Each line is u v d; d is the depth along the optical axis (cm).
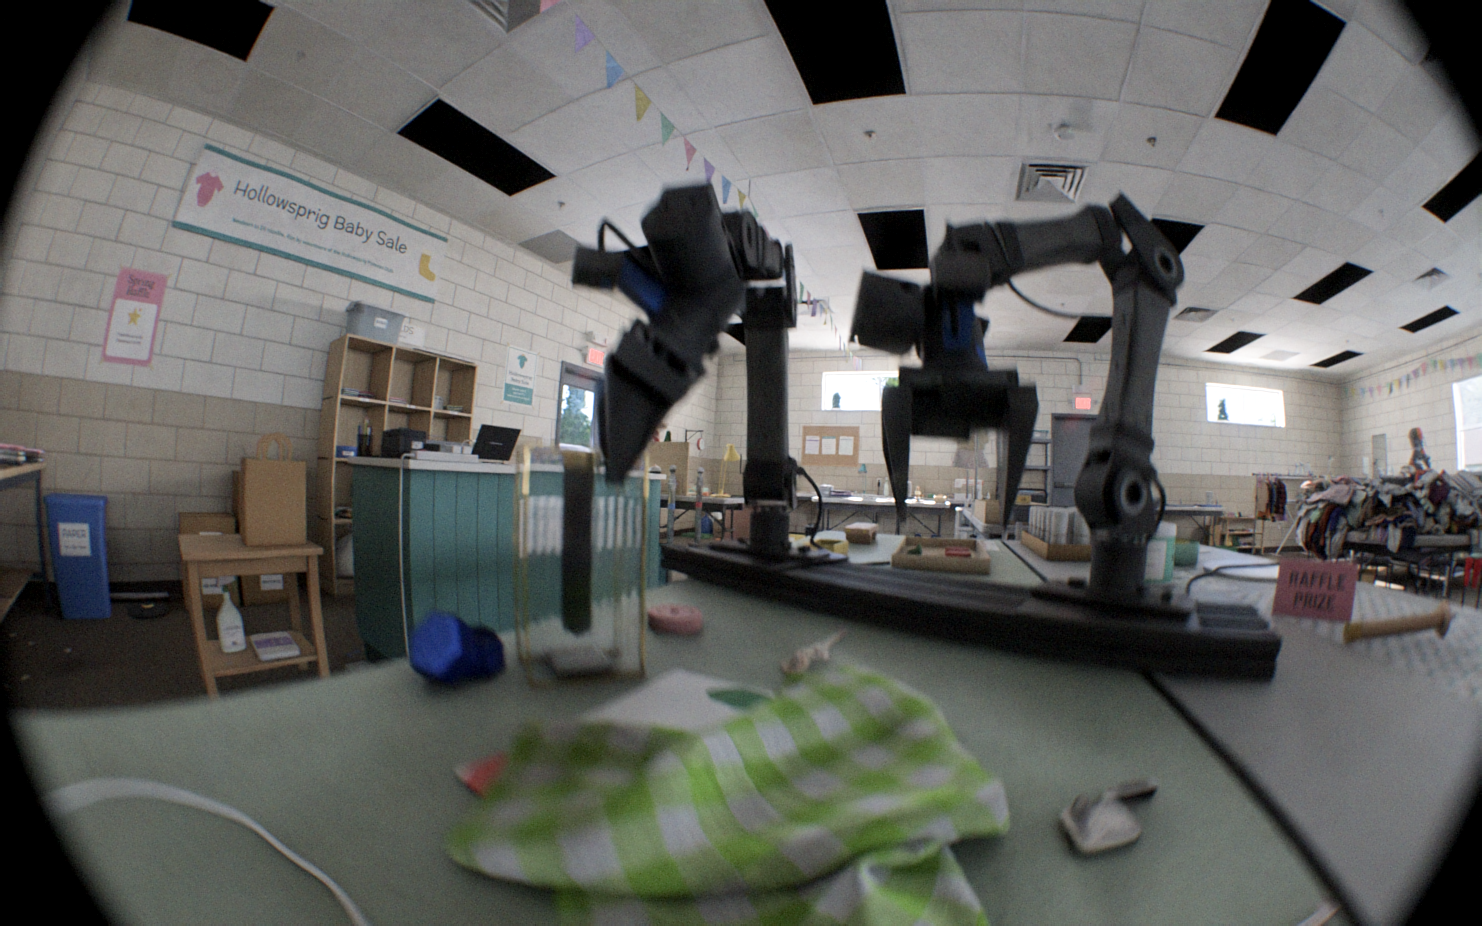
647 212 35.2
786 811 18.4
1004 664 39.8
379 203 268.5
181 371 142.9
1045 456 649.0
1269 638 24.2
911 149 261.5
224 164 134.9
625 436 36.2
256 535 106.9
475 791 18.2
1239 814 11.6
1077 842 14.3
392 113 192.4
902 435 36.6
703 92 222.4
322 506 241.3
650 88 217.1
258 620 159.9
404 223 293.3
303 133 174.8
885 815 16.0
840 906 11.2
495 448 210.2
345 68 139.9
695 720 29.3
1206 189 204.6
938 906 11.4
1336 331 289.1
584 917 11.9
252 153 153.8
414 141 225.5
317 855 9.6
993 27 149.1
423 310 327.8
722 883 13.6
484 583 180.3
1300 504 161.5
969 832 15.5
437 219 324.5
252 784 11.0
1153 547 66.1
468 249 361.8
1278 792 11.3
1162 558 65.2
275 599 189.9
